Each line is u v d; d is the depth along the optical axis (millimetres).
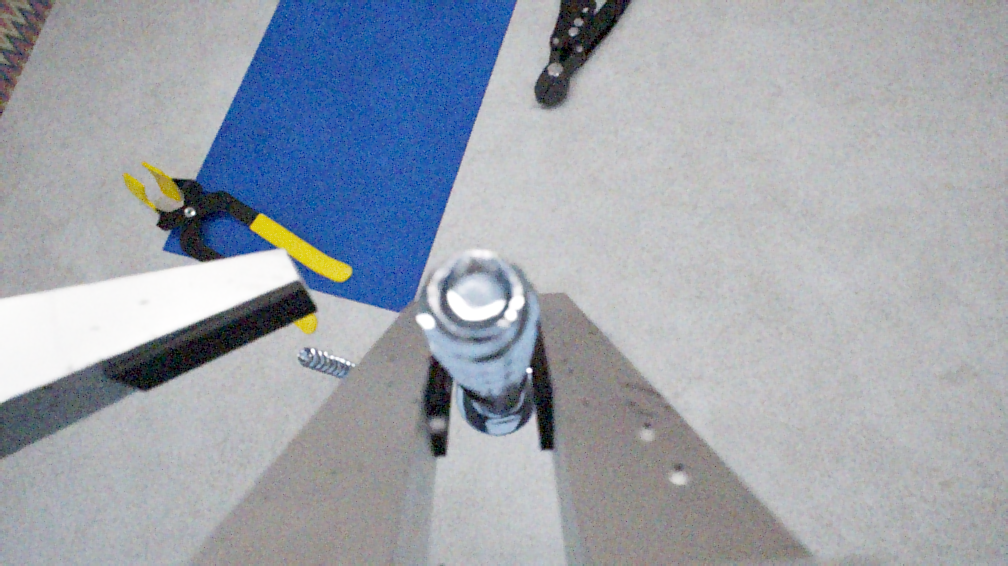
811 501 370
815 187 433
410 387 80
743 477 381
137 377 86
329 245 490
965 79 437
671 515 56
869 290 403
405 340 93
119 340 82
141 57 605
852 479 369
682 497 58
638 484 60
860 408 381
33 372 78
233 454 450
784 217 430
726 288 421
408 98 522
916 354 385
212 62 584
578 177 471
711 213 441
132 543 443
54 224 556
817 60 464
